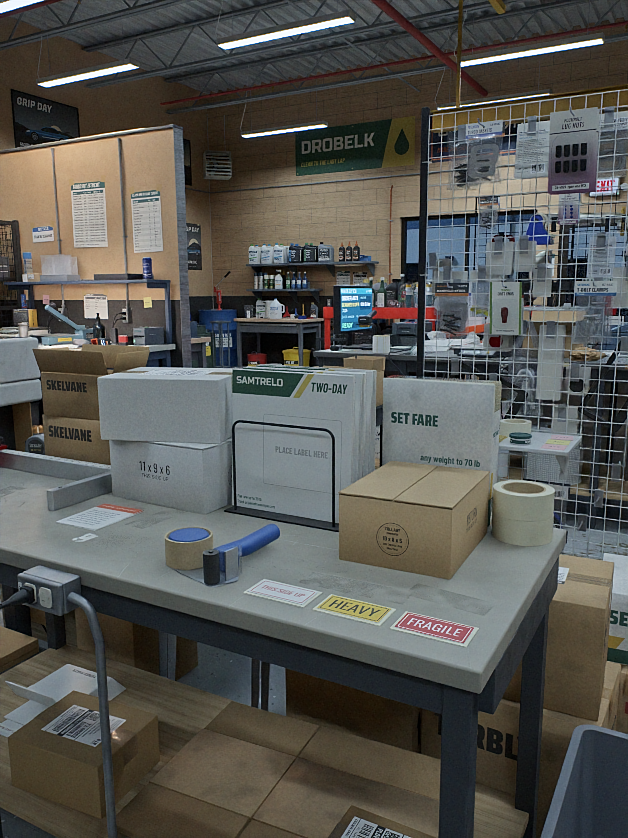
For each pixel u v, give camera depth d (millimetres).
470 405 1362
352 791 1451
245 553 1201
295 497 1451
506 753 1570
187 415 1501
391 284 5314
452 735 931
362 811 1258
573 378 2520
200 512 1487
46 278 5367
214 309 10608
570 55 7986
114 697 1863
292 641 998
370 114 9248
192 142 10249
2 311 5998
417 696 957
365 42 8173
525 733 1416
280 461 1459
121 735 1510
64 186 5413
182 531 1224
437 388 1390
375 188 9380
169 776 1499
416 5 7331
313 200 9855
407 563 1169
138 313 5255
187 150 10162
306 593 1085
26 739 1499
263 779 1488
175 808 1406
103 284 5380
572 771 1136
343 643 956
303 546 1293
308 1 7207
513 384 2656
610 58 7797
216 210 10677
